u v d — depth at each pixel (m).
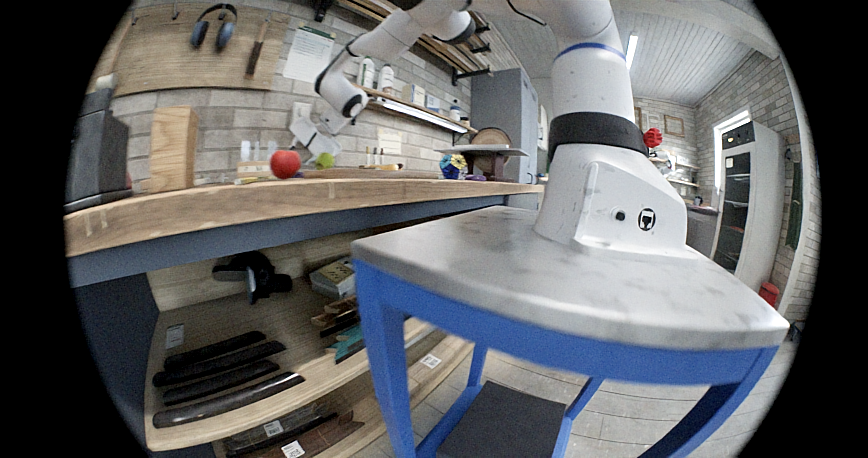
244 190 0.157
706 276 0.089
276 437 0.279
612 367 0.077
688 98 1.594
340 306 0.547
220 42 0.273
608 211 0.169
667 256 0.128
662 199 0.141
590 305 0.089
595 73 0.157
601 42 0.177
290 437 0.317
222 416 0.130
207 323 0.332
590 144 0.178
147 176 0.217
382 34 0.406
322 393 0.299
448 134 1.488
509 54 2.293
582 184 0.178
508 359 0.921
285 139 0.653
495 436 0.315
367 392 0.597
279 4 0.409
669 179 2.205
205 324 0.324
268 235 0.221
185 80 0.246
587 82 0.166
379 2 0.613
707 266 0.106
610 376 0.077
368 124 0.954
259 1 0.333
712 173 1.437
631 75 1.928
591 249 0.160
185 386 0.115
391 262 0.154
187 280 0.359
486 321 0.119
